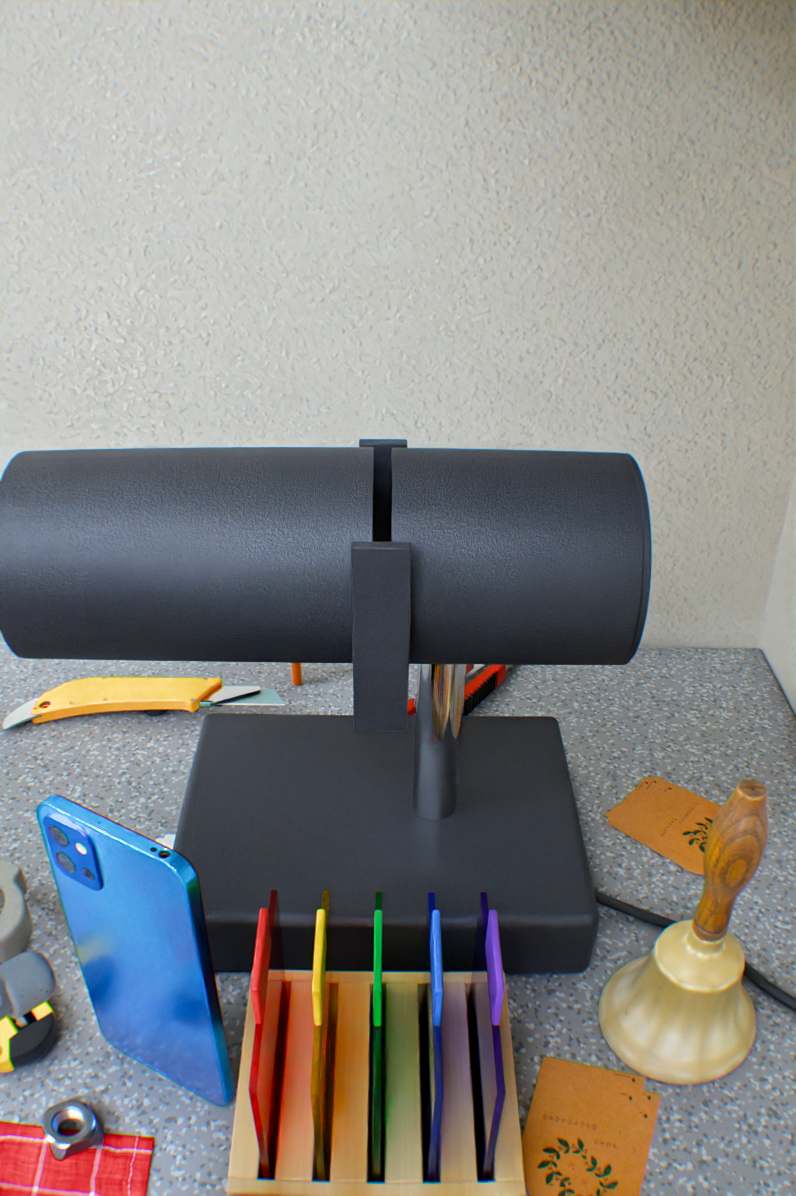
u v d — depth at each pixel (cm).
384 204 60.9
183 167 59.4
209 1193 39.9
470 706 69.5
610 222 61.3
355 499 42.6
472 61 55.9
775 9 53.0
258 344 65.9
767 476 70.7
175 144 58.6
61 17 53.7
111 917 39.4
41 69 55.5
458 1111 39.8
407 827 53.9
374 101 57.3
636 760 65.6
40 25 53.9
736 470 70.5
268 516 42.3
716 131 57.7
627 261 62.6
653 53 55.2
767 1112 43.0
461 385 67.4
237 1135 38.6
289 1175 37.0
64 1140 40.6
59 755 65.3
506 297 64.1
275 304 64.4
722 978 43.8
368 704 44.5
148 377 67.0
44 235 61.5
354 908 49.0
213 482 43.0
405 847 52.6
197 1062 42.4
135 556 42.2
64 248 62.0
